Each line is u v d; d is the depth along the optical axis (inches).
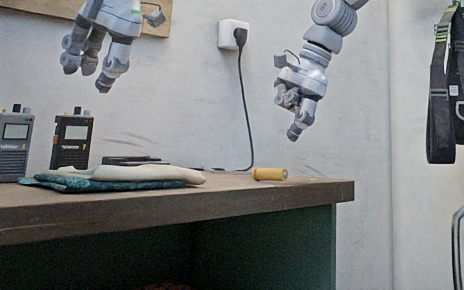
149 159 40.87
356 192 70.71
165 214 27.08
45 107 41.29
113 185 27.73
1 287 35.91
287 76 37.29
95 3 28.74
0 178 32.55
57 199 24.10
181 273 46.80
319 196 36.58
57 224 22.93
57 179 28.68
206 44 54.81
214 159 53.24
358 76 75.45
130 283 43.02
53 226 22.79
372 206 73.04
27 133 34.25
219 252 45.54
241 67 58.12
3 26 39.86
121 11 28.97
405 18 82.83
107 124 45.02
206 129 53.06
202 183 31.31
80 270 40.12
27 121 34.41
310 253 39.49
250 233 43.76
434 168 74.12
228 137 55.10
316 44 37.51
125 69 29.36
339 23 37.89
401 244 74.70
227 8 57.90
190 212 28.27
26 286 37.10
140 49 48.67
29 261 37.50
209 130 53.33
